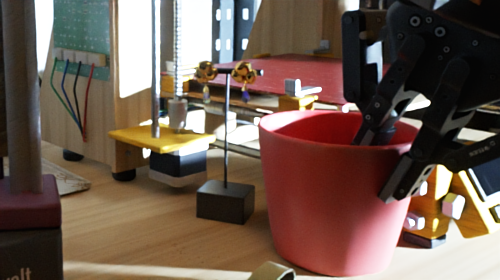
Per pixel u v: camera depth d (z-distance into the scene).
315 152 0.425
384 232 0.435
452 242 0.497
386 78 0.394
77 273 0.467
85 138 0.702
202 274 0.459
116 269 0.471
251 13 1.075
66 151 0.735
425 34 0.374
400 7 0.387
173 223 0.551
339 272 0.445
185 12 1.063
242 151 0.631
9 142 0.397
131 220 0.560
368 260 0.441
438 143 0.381
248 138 0.748
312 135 0.515
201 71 0.548
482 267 0.456
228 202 0.544
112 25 0.624
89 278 0.459
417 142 0.389
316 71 0.670
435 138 0.380
